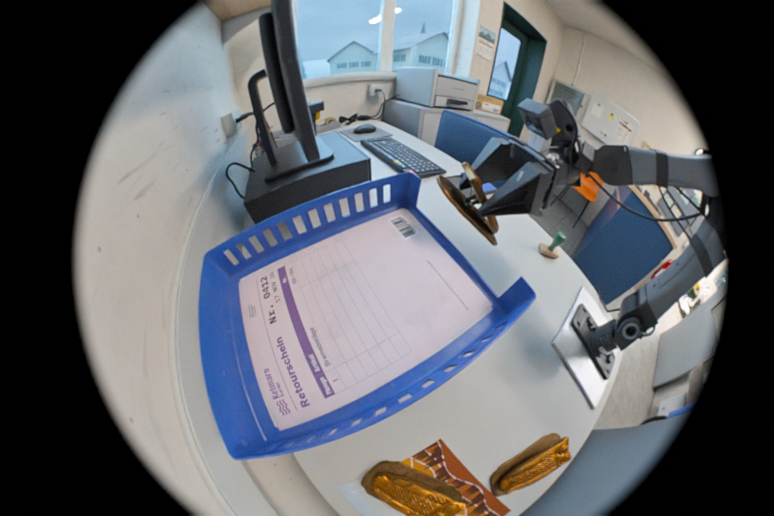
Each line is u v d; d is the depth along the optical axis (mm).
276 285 217
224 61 198
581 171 170
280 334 181
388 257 254
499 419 184
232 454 53
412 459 153
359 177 408
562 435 141
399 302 218
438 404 204
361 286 227
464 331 200
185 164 157
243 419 100
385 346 187
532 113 134
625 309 153
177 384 58
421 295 224
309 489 112
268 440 105
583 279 337
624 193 661
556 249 366
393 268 244
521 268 344
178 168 137
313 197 379
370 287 227
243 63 321
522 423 174
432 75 607
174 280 116
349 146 426
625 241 659
